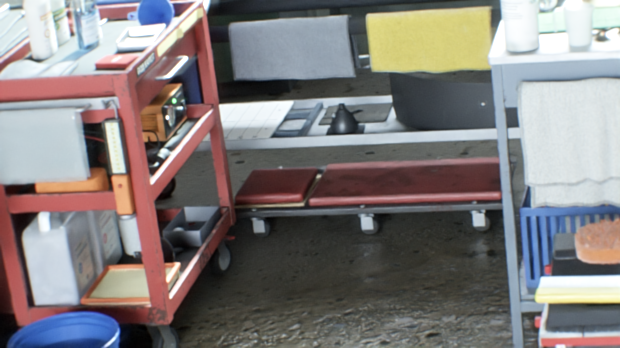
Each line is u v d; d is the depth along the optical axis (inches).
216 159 188.93
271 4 204.94
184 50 177.49
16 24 184.16
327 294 183.54
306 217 206.73
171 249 180.12
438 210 195.13
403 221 201.43
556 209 155.06
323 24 190.60
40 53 171.12
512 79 148.71
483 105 190.86
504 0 147.36
